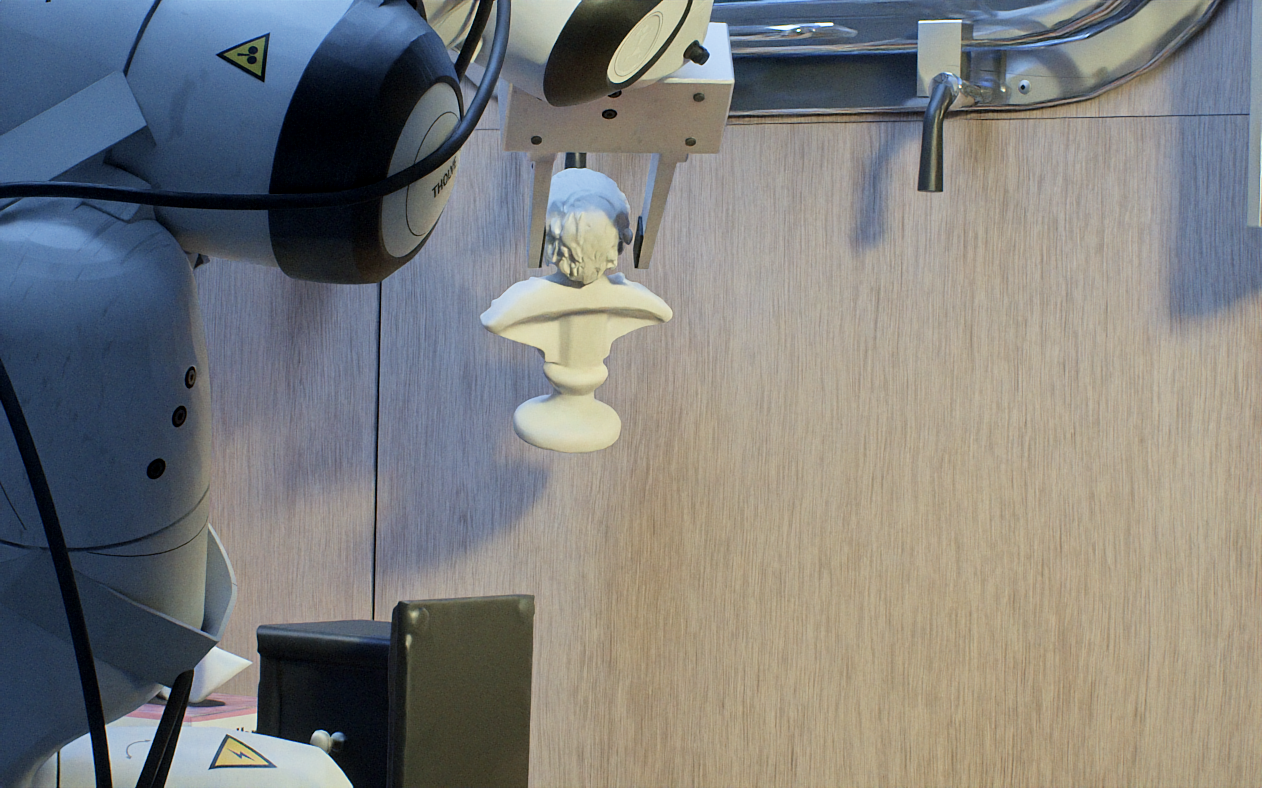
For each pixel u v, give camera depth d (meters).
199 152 1.208
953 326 1.914
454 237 2.130
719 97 1.778
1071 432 1.869
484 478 2.115
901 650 1.934
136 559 1.229
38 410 1.188
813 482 1.970
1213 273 1.818
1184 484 1.828
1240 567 1.808
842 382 1.958
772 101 1.979
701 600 2.016
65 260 1.185
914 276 1.930
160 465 1.216
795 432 1.977
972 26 1.877
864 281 1.949
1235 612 1.810
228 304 2.245
